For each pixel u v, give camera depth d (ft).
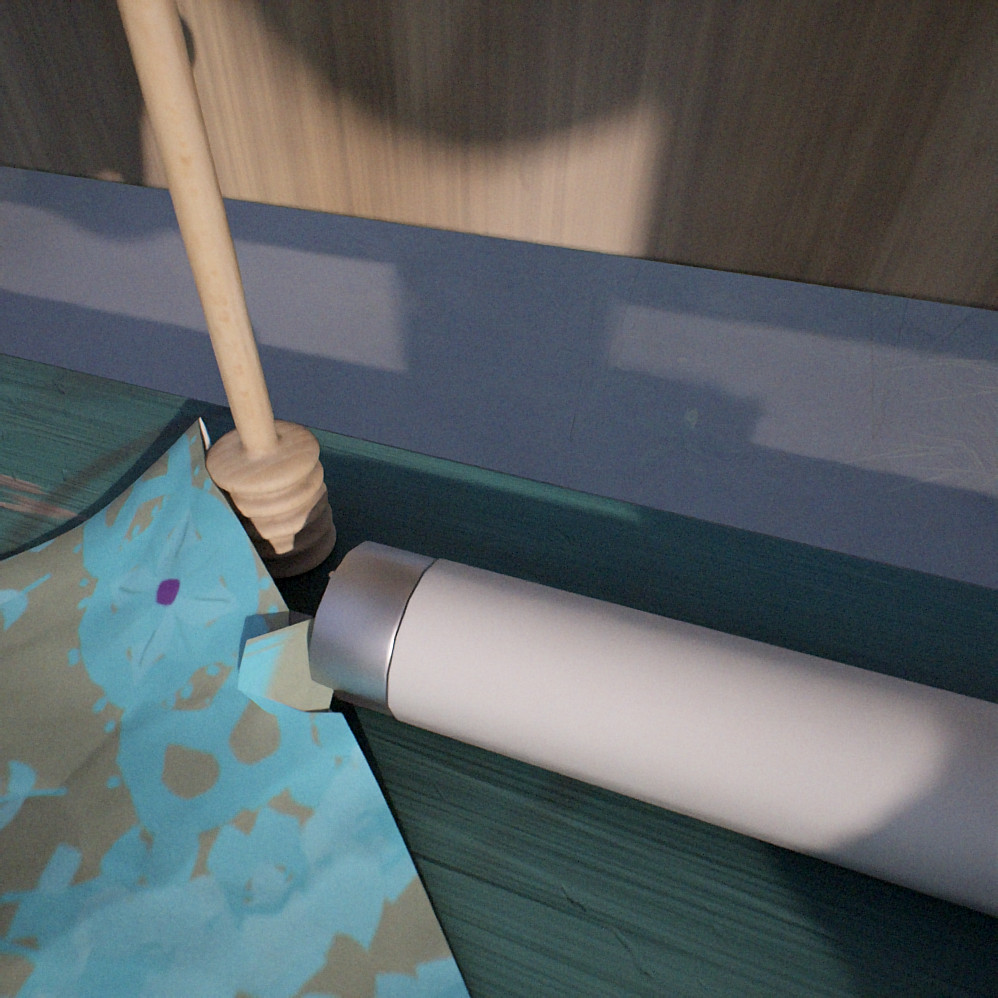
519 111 0.384
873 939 0.281
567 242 0.422
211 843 0.297
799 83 0.332
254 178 0.470
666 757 0.275
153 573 0.380
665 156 0.373
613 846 0.307
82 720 0.344
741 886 0.296
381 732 0.349
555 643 0.293
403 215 0.449
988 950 0.279
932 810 0.251
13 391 0.589
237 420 0.371
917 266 0.365
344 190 0.452
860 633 0.402
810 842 0.269
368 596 0.314
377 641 0.306
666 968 0.272
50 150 0.515
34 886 0.287
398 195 0.441
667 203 0.388
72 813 0.310
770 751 0.265
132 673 0.355
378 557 0.332
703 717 0.273
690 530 0.468
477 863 0.301
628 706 0.278
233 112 0.444
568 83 0.367
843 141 0.341
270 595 0.348
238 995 0.259
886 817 0.255
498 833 0.311
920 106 0.322
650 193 0.388
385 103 0.407
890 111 0.327
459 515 0.476
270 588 0.349
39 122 0.503
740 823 0.278
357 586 0.316
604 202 0.400
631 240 0.408
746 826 0.279
